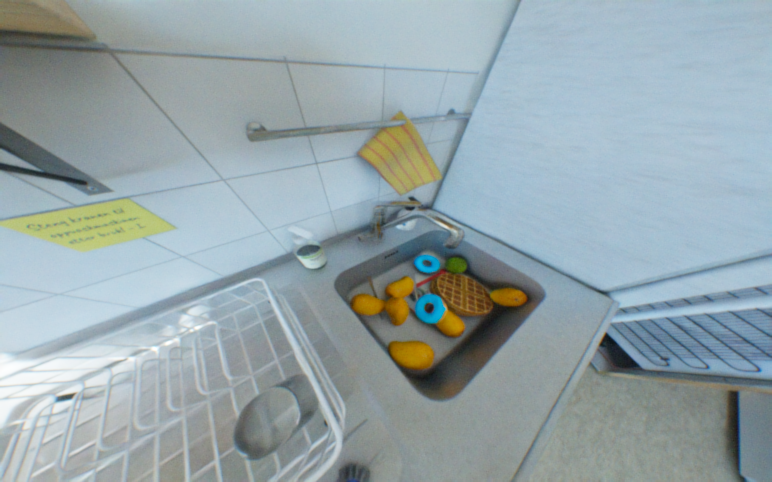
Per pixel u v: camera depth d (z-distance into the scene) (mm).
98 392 283
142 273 306
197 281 382
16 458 234
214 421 263
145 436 227
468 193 570
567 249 452
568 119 329
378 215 444
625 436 785
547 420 265
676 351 725
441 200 671
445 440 249
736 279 293
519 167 428
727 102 225
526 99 355
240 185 284
